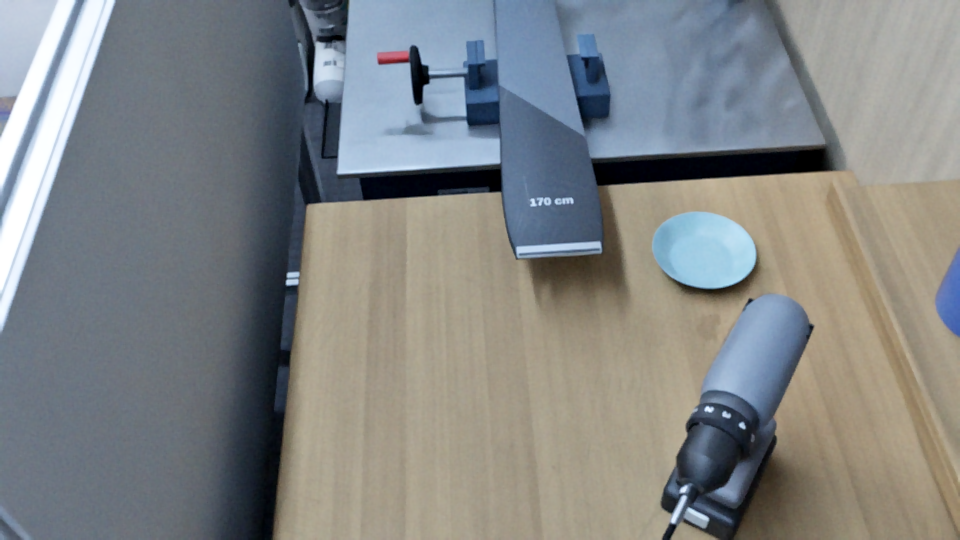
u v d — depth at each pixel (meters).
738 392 0.687
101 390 0.641
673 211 1.122
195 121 0.914
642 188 1.149
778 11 1.397
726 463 0.663
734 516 0.824
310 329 1.022
